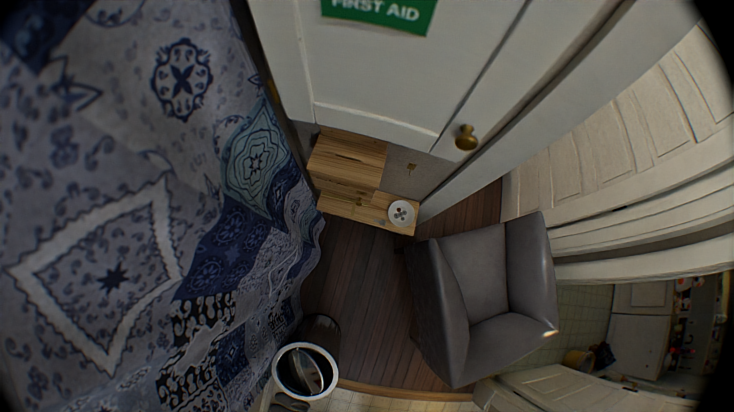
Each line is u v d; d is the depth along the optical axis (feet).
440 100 0.796
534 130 1.076
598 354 3.864
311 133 2.106
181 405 0.796
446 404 4.161
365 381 4.345
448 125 0.903
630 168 1.679
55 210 0.221
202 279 0.987
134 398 0.497
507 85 0.582
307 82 0.880
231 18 0.609
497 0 0.350
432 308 2.906
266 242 1.628
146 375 0.601
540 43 0.387
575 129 2.963
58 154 0.192
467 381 2.344
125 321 0.517
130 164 0.399
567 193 3.116
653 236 1.218
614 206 1.963
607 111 2.099
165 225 0.627
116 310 0.483
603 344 3.883
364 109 0.994
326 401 4.174
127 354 0.465
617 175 1.947
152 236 0.592
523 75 0.515
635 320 3.229
